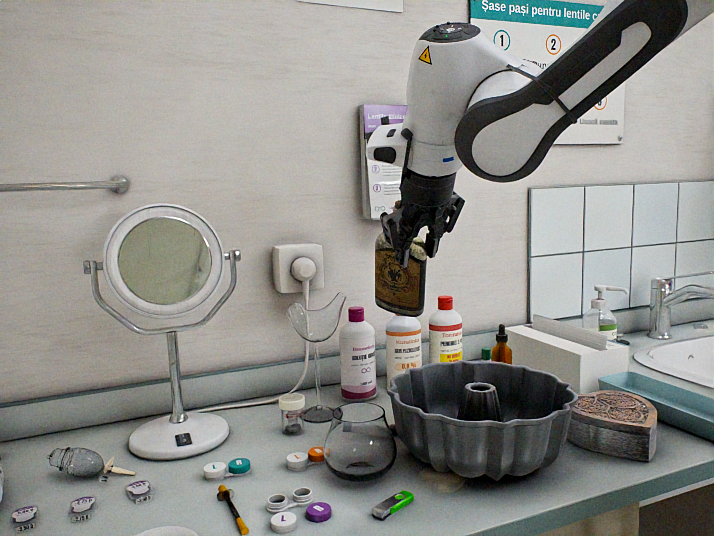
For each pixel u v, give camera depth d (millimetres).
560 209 1354
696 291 1331
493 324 1332
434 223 891
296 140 1103
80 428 1005
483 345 1311
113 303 1011
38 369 978
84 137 963
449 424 751
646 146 1449
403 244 889
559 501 734
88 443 945
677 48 1450
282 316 1134
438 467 788
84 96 956
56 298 976
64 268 975
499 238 1310
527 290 1359
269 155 1086
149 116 998
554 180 1351
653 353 1305
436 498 750
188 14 1003
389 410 1040
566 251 1376
